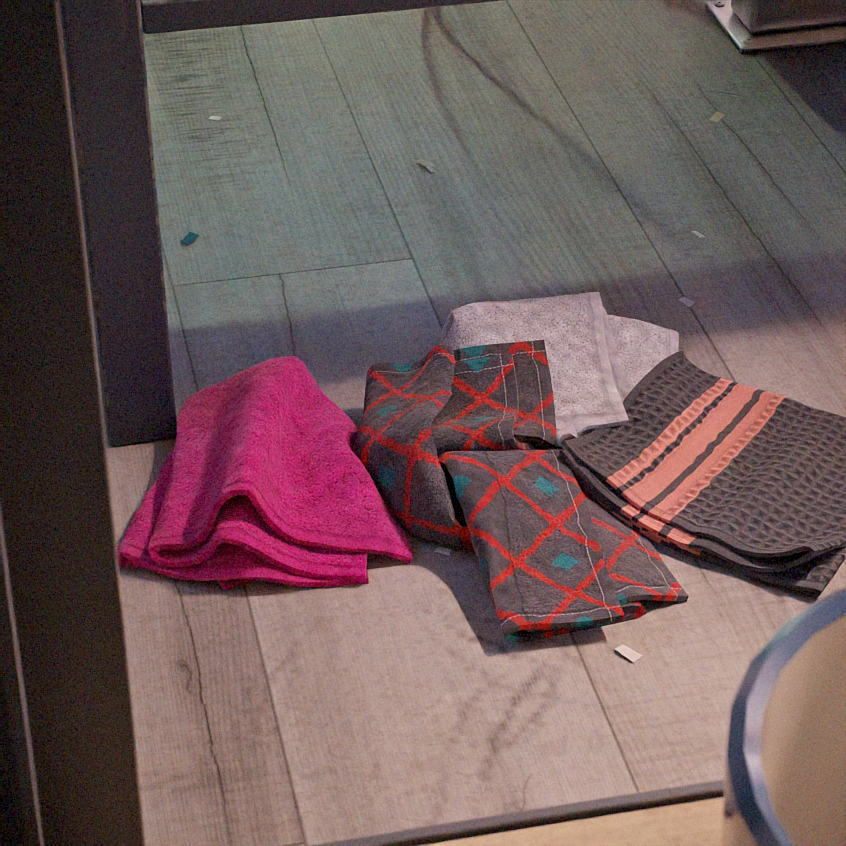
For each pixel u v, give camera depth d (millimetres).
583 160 1812
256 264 1680
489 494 1365
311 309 1626
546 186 1777
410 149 1831
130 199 1388
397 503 1396
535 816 410
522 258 1684
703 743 1244
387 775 1225
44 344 338
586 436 1450
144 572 1374
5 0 308
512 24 2028
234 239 1711
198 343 1589
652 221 1729
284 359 1467
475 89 1920
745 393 1511
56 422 346
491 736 1250
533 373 1477
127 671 375
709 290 1644
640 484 1419
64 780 385
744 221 1728
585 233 1715
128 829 394
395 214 1741
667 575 1358
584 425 1459
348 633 1324
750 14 1981
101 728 380
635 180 1784
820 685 305
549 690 1281
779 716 297
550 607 1316
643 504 1402
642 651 1309
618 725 1257
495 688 1283
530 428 1442
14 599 362
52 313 336
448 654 1308
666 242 1702
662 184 1778
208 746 1245
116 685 376
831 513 1399
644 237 1709
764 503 1401
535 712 1266
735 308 1623
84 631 369
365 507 1383
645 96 1906
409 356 1573
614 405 1475
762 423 1481
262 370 1455
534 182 1783
